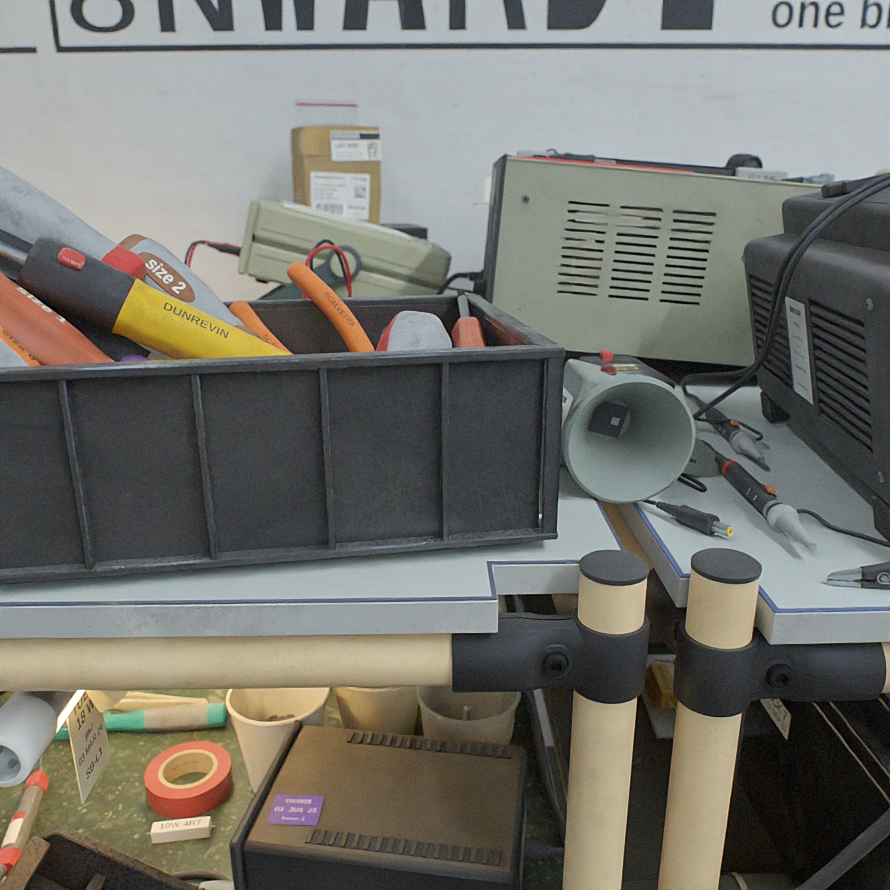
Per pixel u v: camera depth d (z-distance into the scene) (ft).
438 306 1.635
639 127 4.637
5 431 1.046
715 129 4.647
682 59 4.529
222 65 4.496
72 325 1.211
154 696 2.368
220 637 1.126
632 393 1.399
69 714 1.374
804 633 1.110
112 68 4.490
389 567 1.173
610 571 1.093
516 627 1.128
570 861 1.259
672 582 1.235
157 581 1.135
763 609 1.135
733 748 1.181
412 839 1.516
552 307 2.226
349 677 1.120
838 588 1.157
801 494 1.506
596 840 1.217
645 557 1.435
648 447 1.459
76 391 1.046
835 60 4.542
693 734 1.174
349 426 1.125
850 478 1.585
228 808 1.985
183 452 1.095
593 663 1.119
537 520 1.221
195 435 1.091
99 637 1.093
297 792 1.635
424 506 1.182
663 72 4.548
